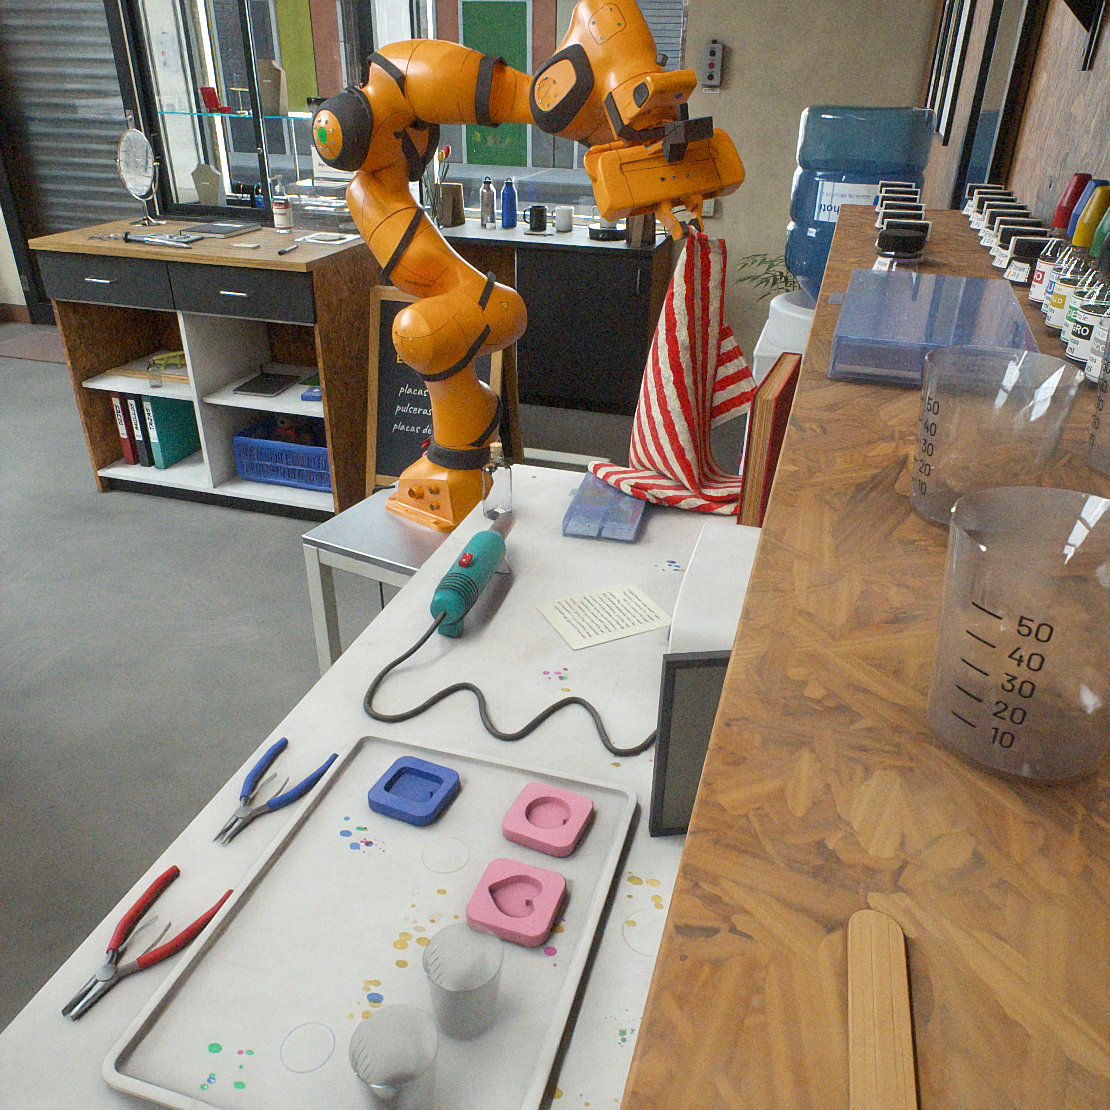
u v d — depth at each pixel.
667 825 0.728
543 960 0.627
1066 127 0.897
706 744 0.693
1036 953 0.169
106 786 2.049
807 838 0.193
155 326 3.532
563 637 0.978
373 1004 0.595
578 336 4.062
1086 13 0.826
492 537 1.060
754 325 4.245
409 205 1.468
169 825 1.949
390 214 1.455
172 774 2.087
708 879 0.183
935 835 0.195
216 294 2.854
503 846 0.716
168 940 0.639
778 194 3.963
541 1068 0.550
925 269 0.730
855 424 0.415
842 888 0.182
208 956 0.625
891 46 3.604
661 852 0.718
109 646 2.529
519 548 1.157
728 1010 0.158
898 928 0.171
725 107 3.868
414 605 1.033
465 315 1.428
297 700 2.333
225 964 0.620
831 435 0.402
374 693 0.890
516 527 1.208
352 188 1.477
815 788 0.207
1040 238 0.674
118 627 2.612
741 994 0.161
